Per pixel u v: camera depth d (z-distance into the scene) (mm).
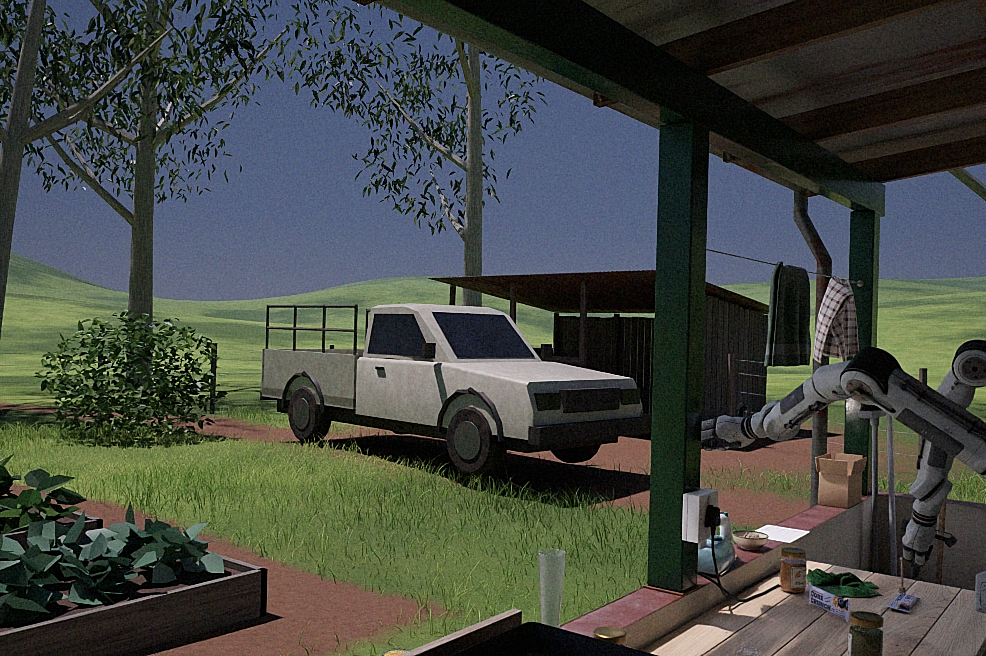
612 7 2233
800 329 2991
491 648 1431
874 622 1880
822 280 4103
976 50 2728
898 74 2882
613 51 1888
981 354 2043
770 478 8646
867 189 3578
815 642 2072
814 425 4121
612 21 1882
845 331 3415
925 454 2189
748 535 2705
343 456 9397
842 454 3579
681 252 2207
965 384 2086
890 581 2613
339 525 6355
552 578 5230
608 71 1873
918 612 2321
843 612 2232
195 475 8139
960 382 2090
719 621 2207
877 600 2419
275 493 7059
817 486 4104
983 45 2665
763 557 2639
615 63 1896
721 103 2361
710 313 12759
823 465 3413
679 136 2215
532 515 7069
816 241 4129
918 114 2809
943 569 3535
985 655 2363
